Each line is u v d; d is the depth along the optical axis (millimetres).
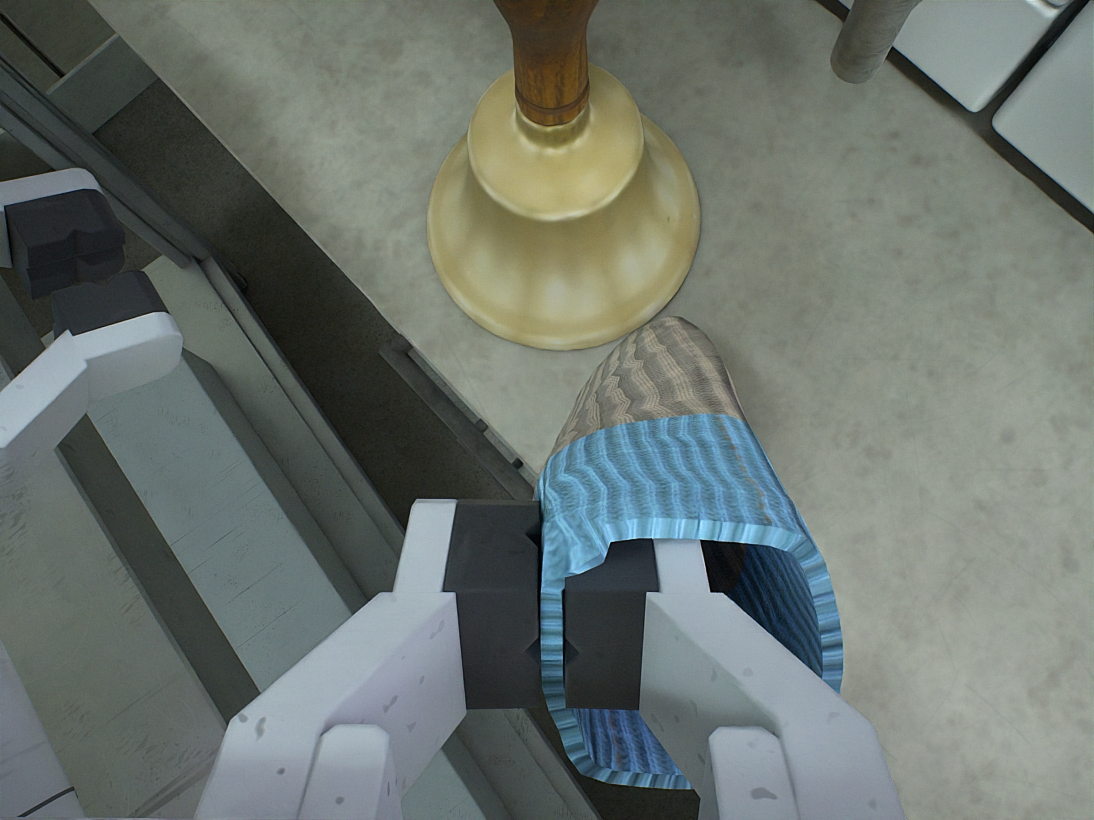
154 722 328
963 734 242
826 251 271
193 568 928
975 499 254
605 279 252
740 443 114
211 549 931
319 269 1252
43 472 348
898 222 271
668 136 277
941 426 259
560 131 208
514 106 219
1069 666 244
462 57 290
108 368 163
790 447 260
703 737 87
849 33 205
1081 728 241
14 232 164
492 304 263
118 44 1227
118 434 961
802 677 79
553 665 99
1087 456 255
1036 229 268
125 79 1280
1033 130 246
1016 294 265
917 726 243
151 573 359
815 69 282
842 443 259
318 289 1246
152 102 1317
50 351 154
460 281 266
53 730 329
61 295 160
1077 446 255
